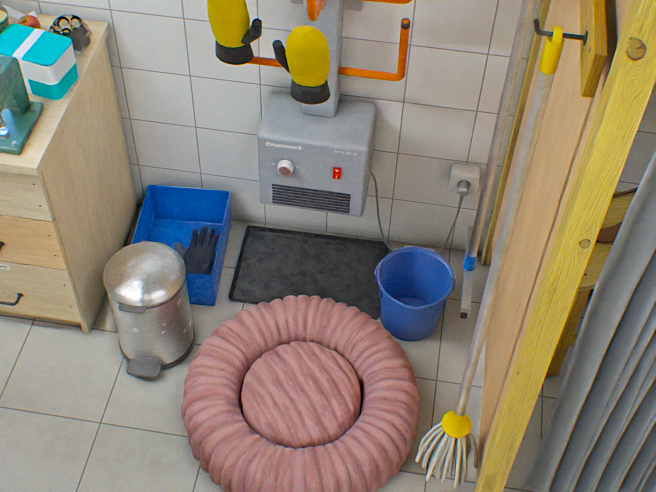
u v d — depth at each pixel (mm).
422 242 3124
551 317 1668
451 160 2824
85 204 2692
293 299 2738
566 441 2080
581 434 2079
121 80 2799
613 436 2026
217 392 2540
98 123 2705
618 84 1268
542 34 1425
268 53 2631
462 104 2655
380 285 2752
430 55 2546
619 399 1962
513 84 2148
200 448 2484
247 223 3180
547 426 2134
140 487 2579
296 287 3011
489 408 2379
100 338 2881
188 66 2715
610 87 1287
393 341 2663
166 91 2802
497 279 1863
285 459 2415
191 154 2988
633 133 1327
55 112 2404
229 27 2324
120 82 2805
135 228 3158
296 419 2504
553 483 2299
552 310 1653
